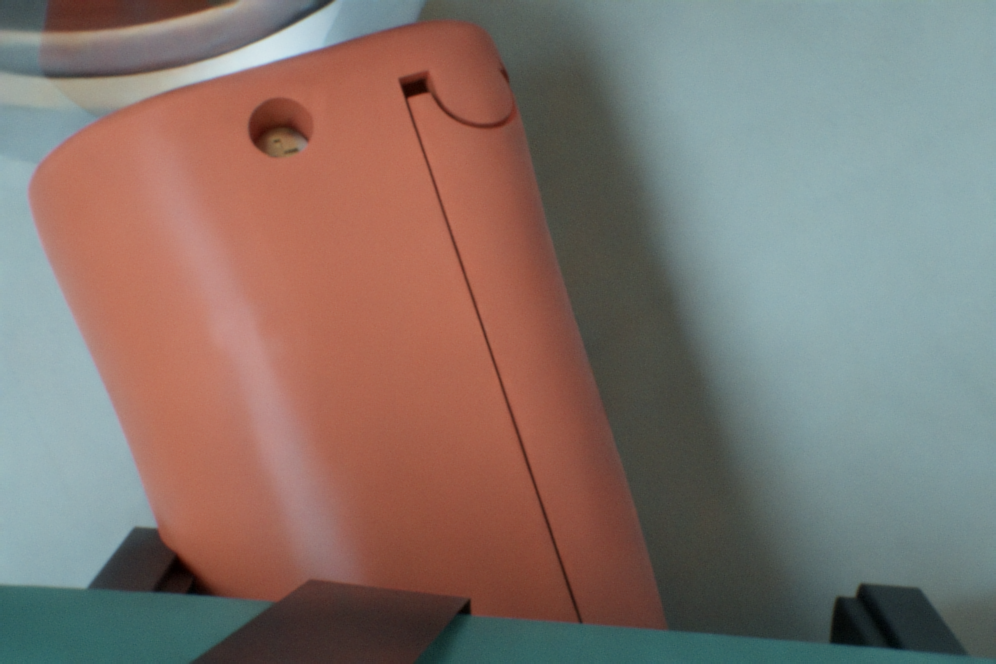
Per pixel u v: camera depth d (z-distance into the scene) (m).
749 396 0.224
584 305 0.224
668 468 0.222
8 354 0.219
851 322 0.226
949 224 0.229
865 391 0.225
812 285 0.227
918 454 0.224
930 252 0.228
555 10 0.230
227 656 0.110
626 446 0.222
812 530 0.222
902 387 0.225
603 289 0.225
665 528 0.221
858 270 0.227
